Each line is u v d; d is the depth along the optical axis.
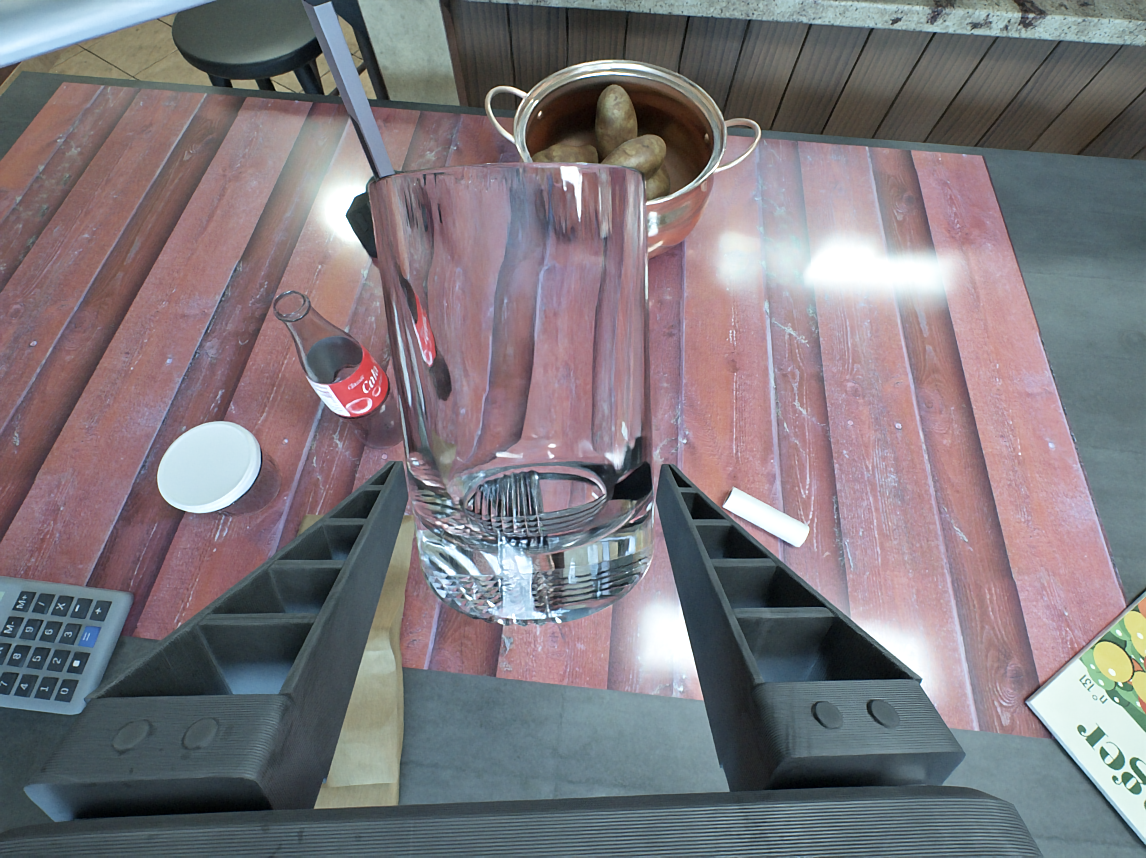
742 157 0.544
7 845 0.060
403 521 0.491
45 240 0.649
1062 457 0.547
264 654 0.100
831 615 0.104
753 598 0.123
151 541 0.498
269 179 0.697
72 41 0.363
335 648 0.101
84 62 2.057
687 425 0.556
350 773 0.413
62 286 0.620
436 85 0.848
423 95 0.866
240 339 0.593
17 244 0.646
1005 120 0.860
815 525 0.514
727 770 0.100
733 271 0.644
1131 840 0.415
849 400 0.572
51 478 0.523
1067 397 0.580
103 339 0.591
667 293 0.628
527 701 0.449
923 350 0.600
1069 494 0.530
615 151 0.579
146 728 0.076
